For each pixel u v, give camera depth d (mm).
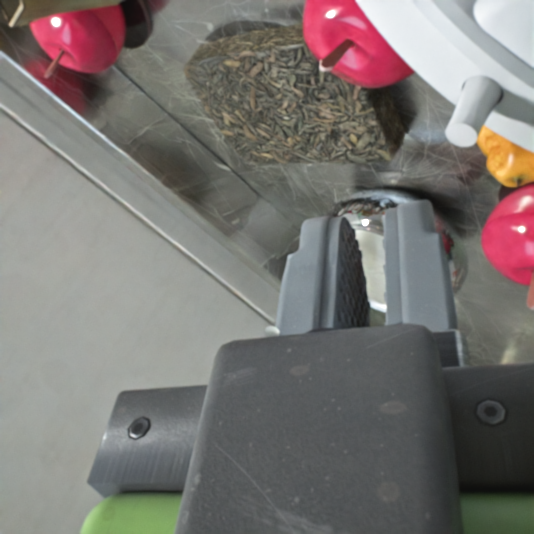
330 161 412
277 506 63
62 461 488
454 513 60
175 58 444
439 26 124
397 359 72
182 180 509
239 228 531
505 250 341
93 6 315
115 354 522
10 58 452
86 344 511
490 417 85
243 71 380
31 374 485
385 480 61
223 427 73
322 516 61
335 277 127
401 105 368
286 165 487
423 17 125
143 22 422
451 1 122
